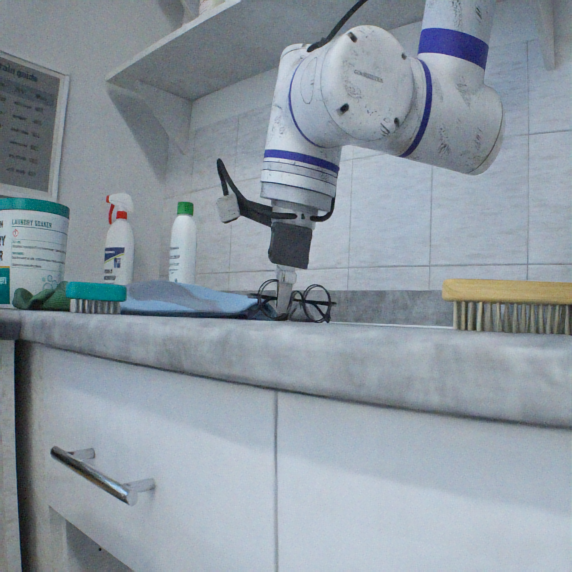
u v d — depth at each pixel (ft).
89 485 1.608
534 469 0.826
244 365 1.065
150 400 1.383
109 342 1.381
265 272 4.031
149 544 1.397
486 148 1.986
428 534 0.922
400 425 0.956
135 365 1.432
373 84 1.611
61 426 1.737
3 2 3.289
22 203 2.237
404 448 0.951
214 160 4.419
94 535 1.597
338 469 1.028
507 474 0.849
